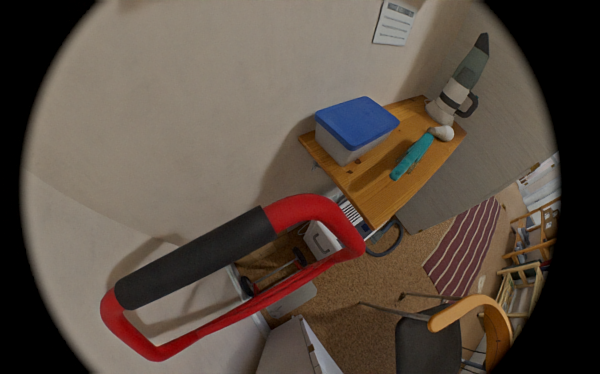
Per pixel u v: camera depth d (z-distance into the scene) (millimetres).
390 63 356
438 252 1096
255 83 248
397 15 220
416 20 246
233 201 510
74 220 157
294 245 1157
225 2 124
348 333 857
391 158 400
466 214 1261
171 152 257
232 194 477
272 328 880
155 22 102
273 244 1006
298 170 585
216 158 336
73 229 149
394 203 337
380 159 397
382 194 348
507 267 867
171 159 268
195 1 107
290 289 285
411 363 420
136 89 147
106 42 82
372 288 1002
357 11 198
